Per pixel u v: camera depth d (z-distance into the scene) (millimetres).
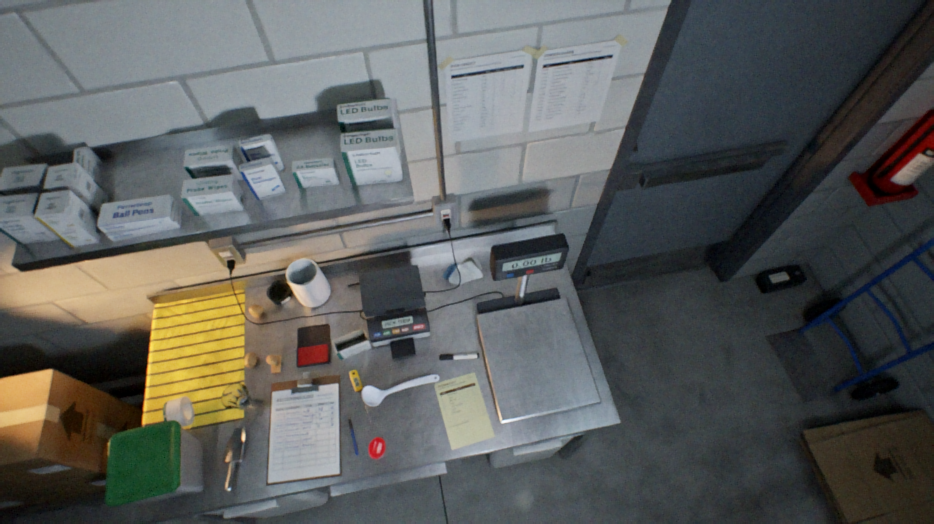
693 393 2557
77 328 1938
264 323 1804
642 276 2858
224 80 1150
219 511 1754
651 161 1935
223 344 1772
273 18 1050
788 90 1735
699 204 2290
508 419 1559
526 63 1276
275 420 1638
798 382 2569
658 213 2286
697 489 2341
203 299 1858
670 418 2500
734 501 2314
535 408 1574
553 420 1628
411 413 1647
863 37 1586
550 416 1634
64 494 2012
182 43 1057
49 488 1892
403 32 1137
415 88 1278
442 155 1474
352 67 1189
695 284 2854
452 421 1631
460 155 1529
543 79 1332
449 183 1631
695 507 2305
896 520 2099
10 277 1598
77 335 1983
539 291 1794
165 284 1804
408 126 1385
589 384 1607
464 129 1433
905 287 2325
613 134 1582
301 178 1177
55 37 992
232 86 1168
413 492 2358
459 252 1937
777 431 2460
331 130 1295
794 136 1978
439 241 1916
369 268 1910
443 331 1783
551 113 1446
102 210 1117
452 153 1514
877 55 1670
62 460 1674
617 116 1515
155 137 1242
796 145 2035
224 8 1012
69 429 1732
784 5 1418
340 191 1200
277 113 1259
